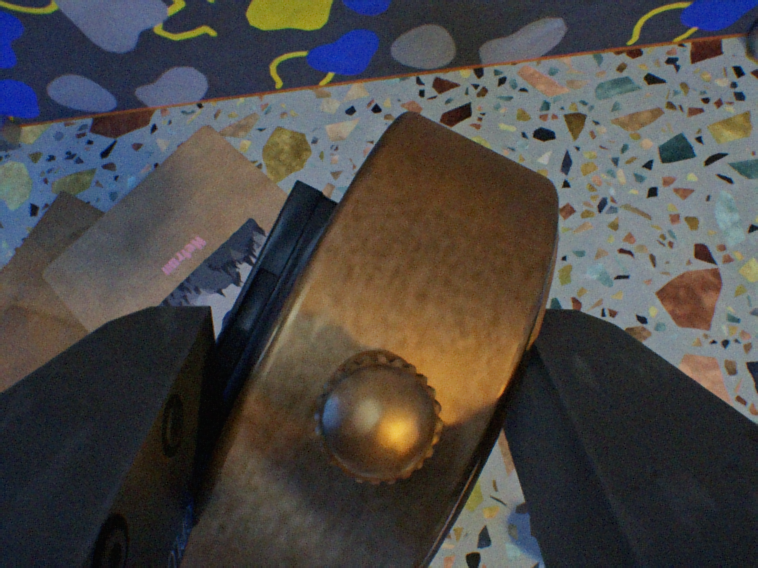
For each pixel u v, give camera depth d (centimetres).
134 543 6.4
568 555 7.2
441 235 8.8
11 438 6.7
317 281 8.1
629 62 54.2
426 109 55.2
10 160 59.5
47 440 6.7
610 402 7.6
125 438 6.7
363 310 8.1
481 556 42.6
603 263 48.4
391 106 55.8
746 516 5.9
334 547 8.3
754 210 48.3
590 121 52.7
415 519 8.1
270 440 8.0
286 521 8.3
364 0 47.4
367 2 47.6
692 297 46.6
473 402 8.1
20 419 7.0
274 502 8.2
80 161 58.3
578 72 54.5
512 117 53.8
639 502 6.1
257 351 10.7
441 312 8.3
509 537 42.8
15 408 7.2
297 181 10.9
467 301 8.4
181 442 8.1
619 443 6.9
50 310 53.2
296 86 57.1
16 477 6.2
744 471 6.5
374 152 9.4
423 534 8.1
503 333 8.4
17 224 56.8
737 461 6.7
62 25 47.9
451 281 8.5
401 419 6.0
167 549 7.5
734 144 50.3
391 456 6.0
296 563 8.5
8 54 50.6
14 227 56.8
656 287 47.2
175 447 7.8
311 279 8.1
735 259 47.2
